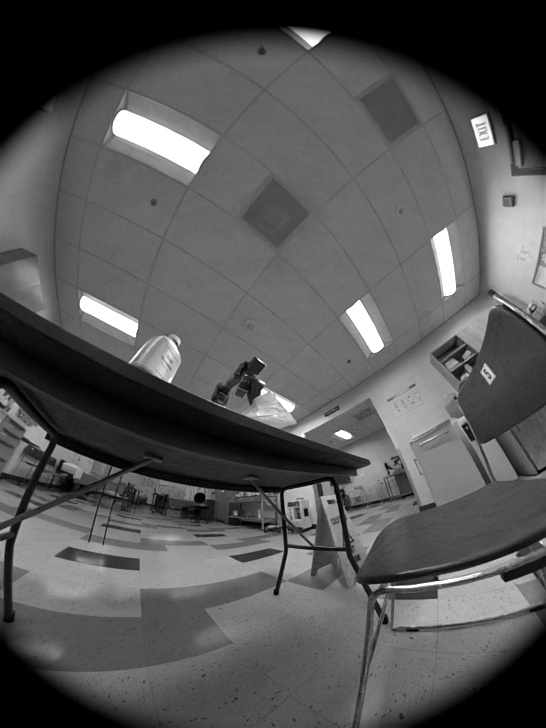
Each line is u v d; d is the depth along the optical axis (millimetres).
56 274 856
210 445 272
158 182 617
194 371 2608
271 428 304
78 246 769
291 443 326
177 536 1692
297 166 655
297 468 402
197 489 5904
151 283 1417
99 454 423
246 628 260
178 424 243
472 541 75
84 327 1582
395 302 1716
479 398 263
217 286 1594
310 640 187
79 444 376
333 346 2357
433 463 1067
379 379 2733
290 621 296
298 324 2058
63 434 317
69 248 728
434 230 854
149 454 377
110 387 163
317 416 3699
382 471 4538
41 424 202
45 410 199
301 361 2581
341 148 463
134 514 2713
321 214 1015
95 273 1095
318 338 2240
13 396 107
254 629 257
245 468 487
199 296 1659
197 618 282
